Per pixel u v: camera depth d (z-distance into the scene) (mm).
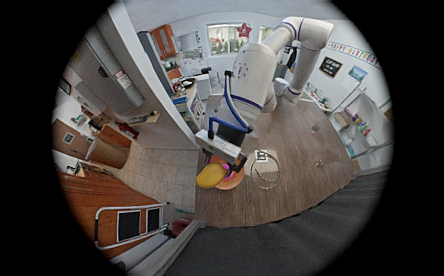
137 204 512
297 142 572
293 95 575
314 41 130
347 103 517
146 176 1141
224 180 475
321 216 159
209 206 397
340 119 616
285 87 628
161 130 828
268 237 189
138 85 335
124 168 1194
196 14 888
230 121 156
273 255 91
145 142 1167
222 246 170
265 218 323
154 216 569
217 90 2436
